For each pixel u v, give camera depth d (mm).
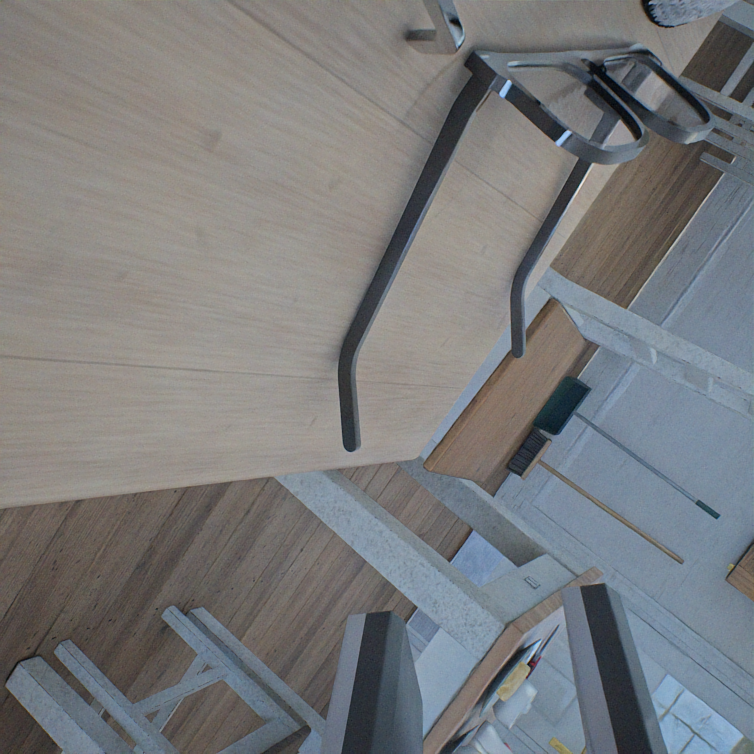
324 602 3545
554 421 4636
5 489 243
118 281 228
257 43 216
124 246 222
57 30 173
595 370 4601
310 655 3847
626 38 383
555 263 3244
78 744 1926
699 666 4381
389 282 329
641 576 4494
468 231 376
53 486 259
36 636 2001
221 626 2568
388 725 136
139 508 2014
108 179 205
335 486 1747
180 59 201
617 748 121
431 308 394
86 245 212
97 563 2016
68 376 235
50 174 192
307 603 3380
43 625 1996
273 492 2528
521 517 4719
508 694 1669
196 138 219
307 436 374
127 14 183
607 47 373
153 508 2061
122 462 279
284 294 293
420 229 341
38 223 197
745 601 4321
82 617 2109
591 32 353
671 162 3615
